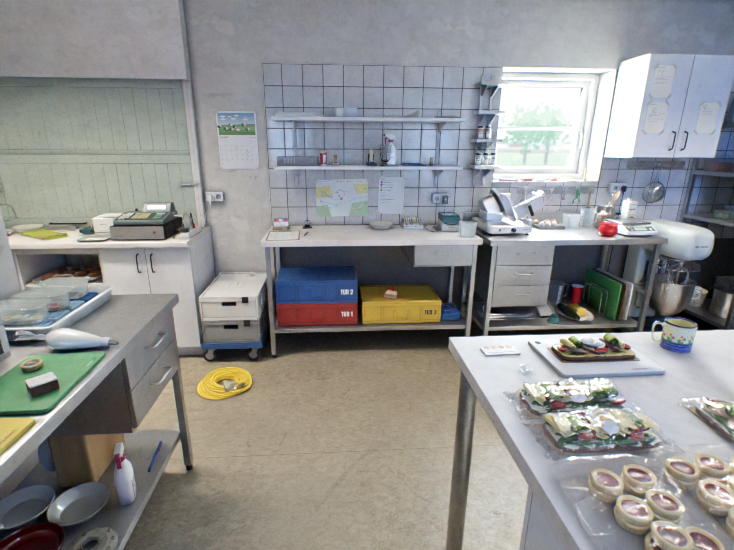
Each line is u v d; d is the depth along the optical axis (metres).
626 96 3.184
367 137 3.290
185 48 2.968
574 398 0.989
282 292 3.098
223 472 2.053
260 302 3.114
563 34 3.171
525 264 3.017
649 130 3.093
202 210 3.314
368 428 2.378
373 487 1.967
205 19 2.983
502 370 1.188
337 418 2.464
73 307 1.609
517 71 3.378
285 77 3.125
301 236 3.030
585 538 0.679
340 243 2.911
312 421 2.437
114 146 3.164
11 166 3.135
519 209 3.019
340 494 1.927
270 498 1.903
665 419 0.977
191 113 3.104
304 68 3.116
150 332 1.615
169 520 1.789
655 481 0.750
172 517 1.804
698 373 1.177
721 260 3.814
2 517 1.533
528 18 3.123
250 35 3.031
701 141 3.145
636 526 0.681
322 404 2.597
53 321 1.501
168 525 1.766
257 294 2.981
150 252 2.883
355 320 3.204
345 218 3.465
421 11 3.061
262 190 3.356
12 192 3.188
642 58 3.015
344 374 2.940
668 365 1.220
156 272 2.926
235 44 3.042
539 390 1.008
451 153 3.370
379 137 3.296
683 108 3.069
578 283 3.783
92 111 3.084
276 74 3.115
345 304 3.154
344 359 3.146
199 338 3.092
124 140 3.156
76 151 3.152
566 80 3.510
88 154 3.164
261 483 1.988
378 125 3.269
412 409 2.552
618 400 0.990
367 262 3.591
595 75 3.465
